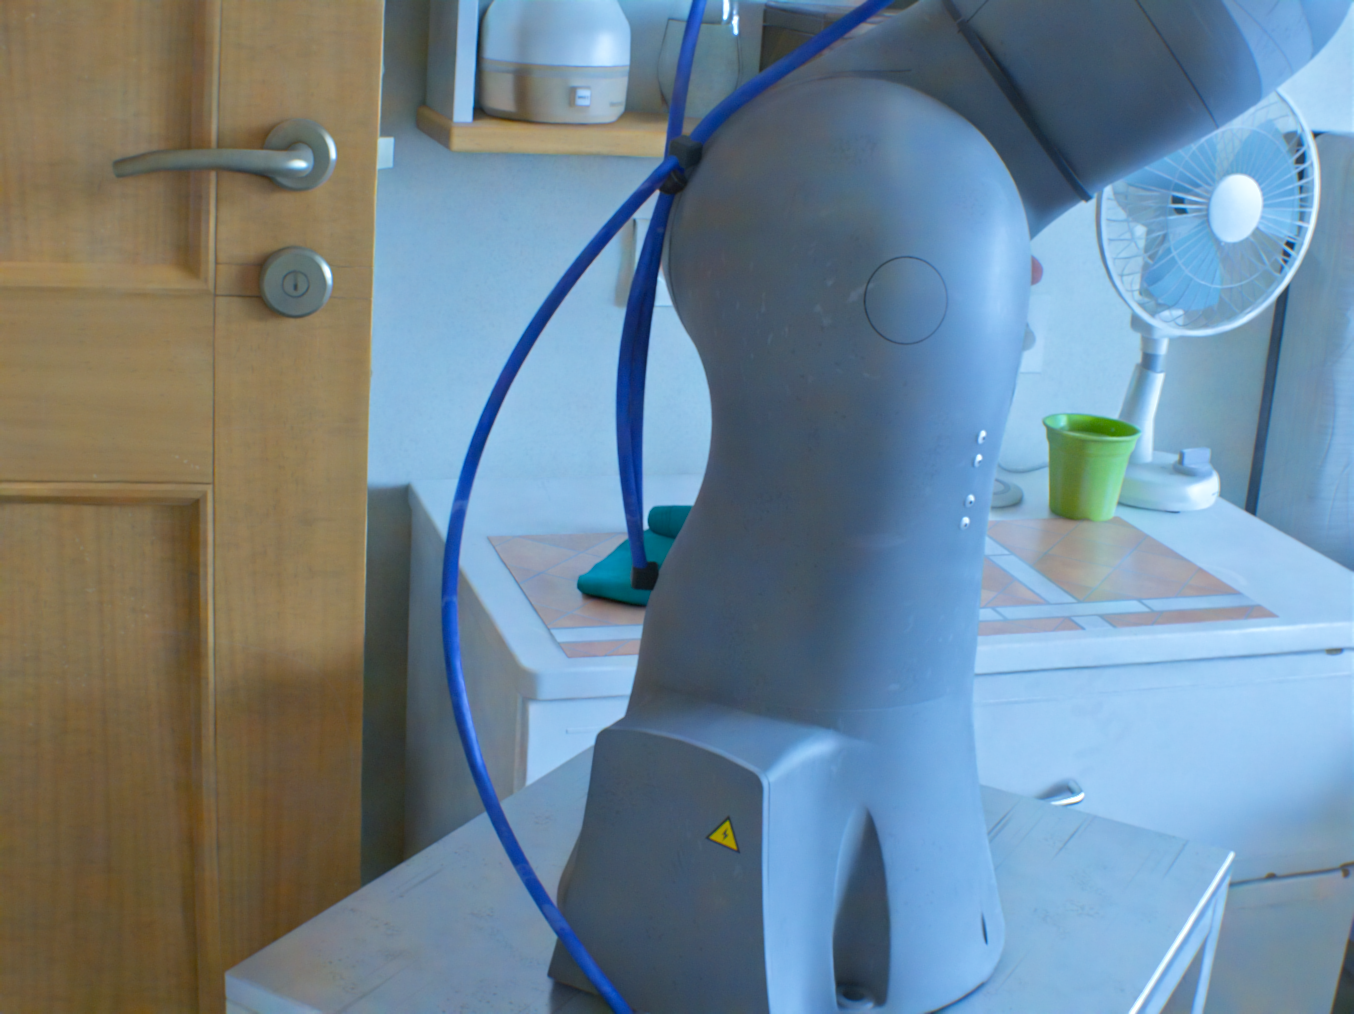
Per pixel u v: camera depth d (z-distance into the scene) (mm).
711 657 927
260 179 1332
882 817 931
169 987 1513
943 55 925
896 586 893
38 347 1339
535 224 1758
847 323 833
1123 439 1754
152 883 1483
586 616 1466
